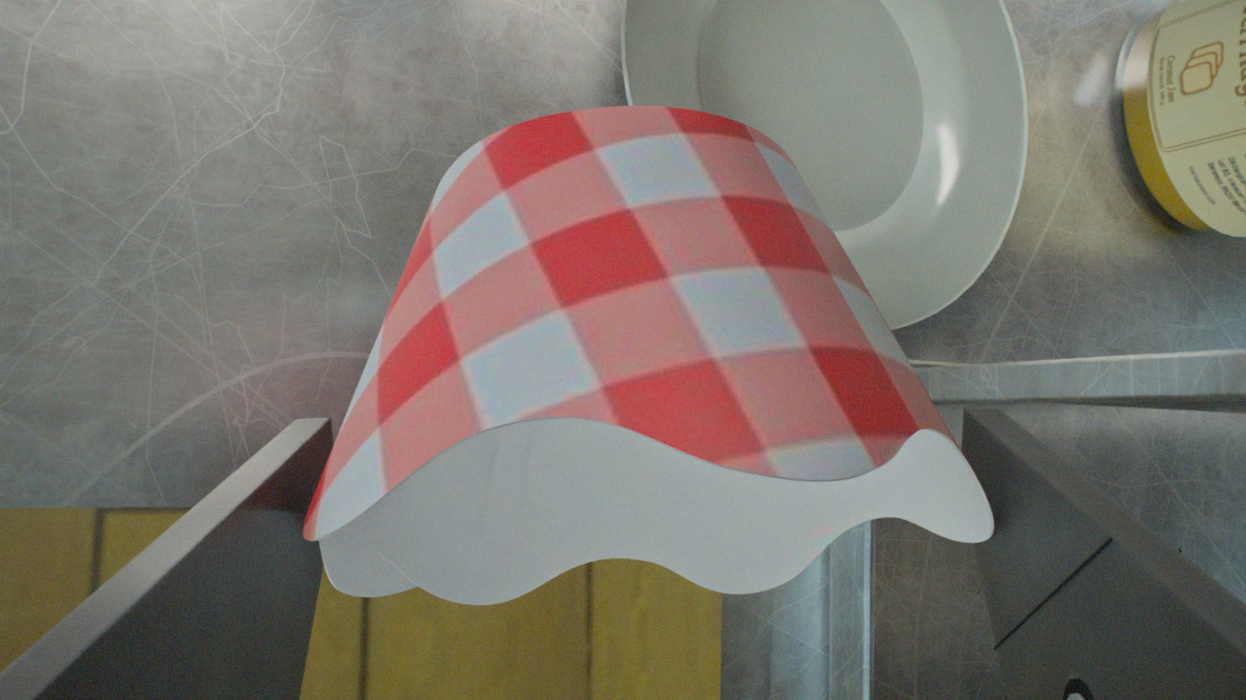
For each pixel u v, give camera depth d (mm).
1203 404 303
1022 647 109
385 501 137
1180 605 77
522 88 210
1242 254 326
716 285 99
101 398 170
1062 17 292
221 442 179
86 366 169
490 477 153
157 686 83
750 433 87
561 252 102
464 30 205
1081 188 291
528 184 110
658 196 106
